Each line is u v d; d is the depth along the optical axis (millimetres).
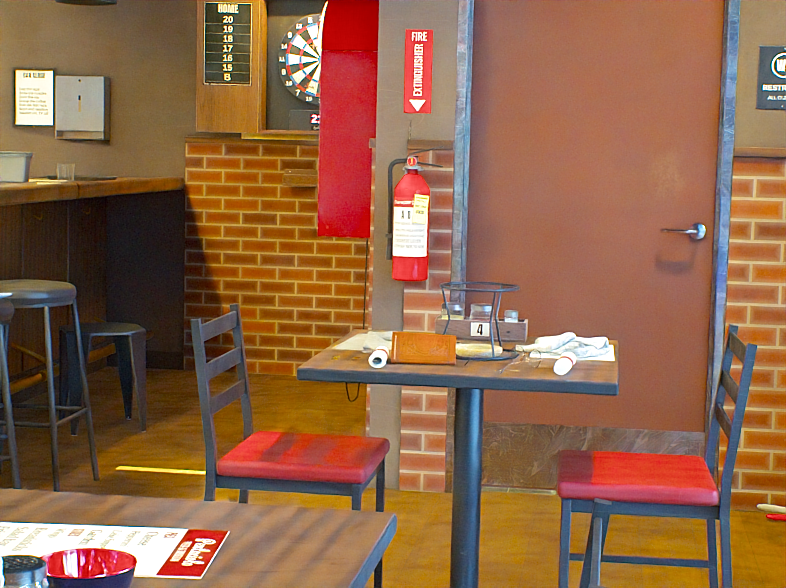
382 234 5348
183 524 2014
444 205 5288
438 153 5273
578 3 5233
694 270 5264
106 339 8202
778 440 5189
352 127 5588
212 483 3703
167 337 8146
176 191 8055
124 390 6658
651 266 5286
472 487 3773
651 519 5083
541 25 5261
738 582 4360
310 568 1820
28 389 7097
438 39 5246
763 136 5106
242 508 2110
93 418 6672
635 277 5299
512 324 3995
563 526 3549
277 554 1879
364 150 5590
